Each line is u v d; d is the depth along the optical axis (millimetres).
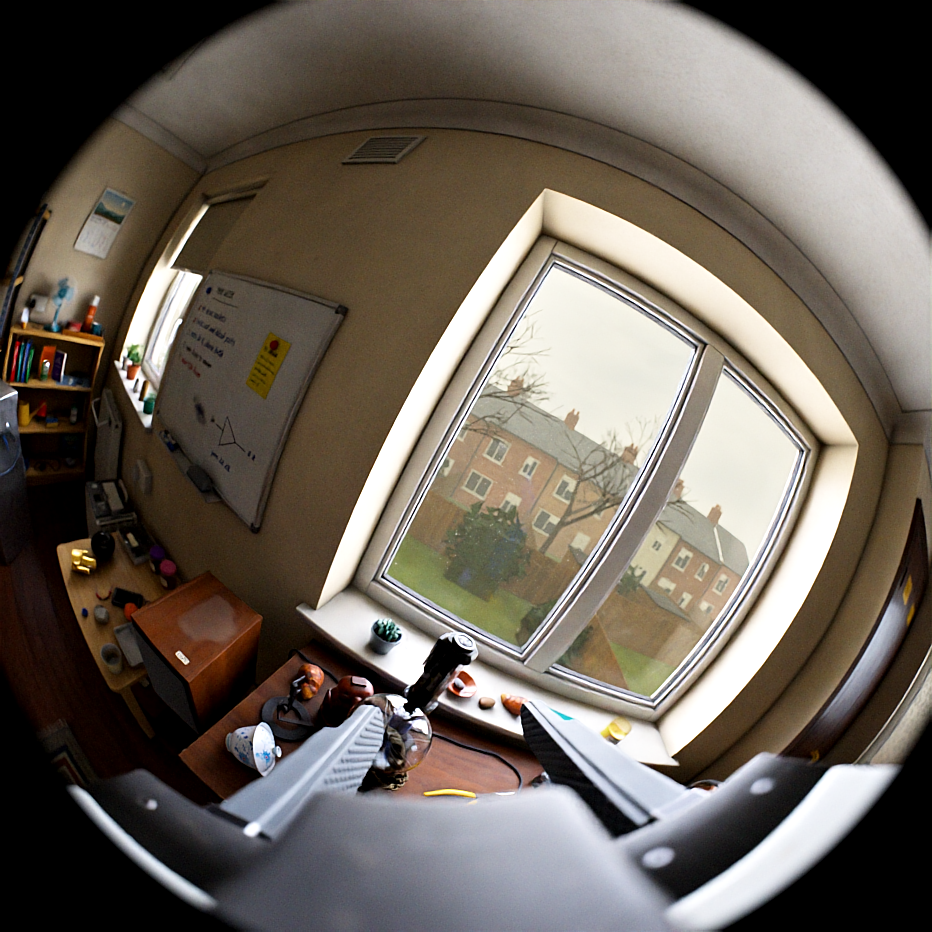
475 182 484
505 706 609
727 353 594
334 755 61
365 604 745
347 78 258
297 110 376
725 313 504
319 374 566
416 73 268
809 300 358
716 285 447
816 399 441
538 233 623
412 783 348
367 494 602
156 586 579
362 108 420
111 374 821
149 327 904
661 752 536
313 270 554
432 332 527
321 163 531
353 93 338
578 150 429
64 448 590
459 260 508
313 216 545
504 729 531
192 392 628
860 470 368
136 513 776
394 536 775
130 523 673
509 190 476
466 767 432
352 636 607
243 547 637
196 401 625
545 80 243
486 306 636
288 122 439
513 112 388
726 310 492
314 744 65
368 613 717
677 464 645
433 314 524
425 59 209
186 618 347
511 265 610
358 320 545
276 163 556
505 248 517
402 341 536
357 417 559
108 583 398
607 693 726
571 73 196
